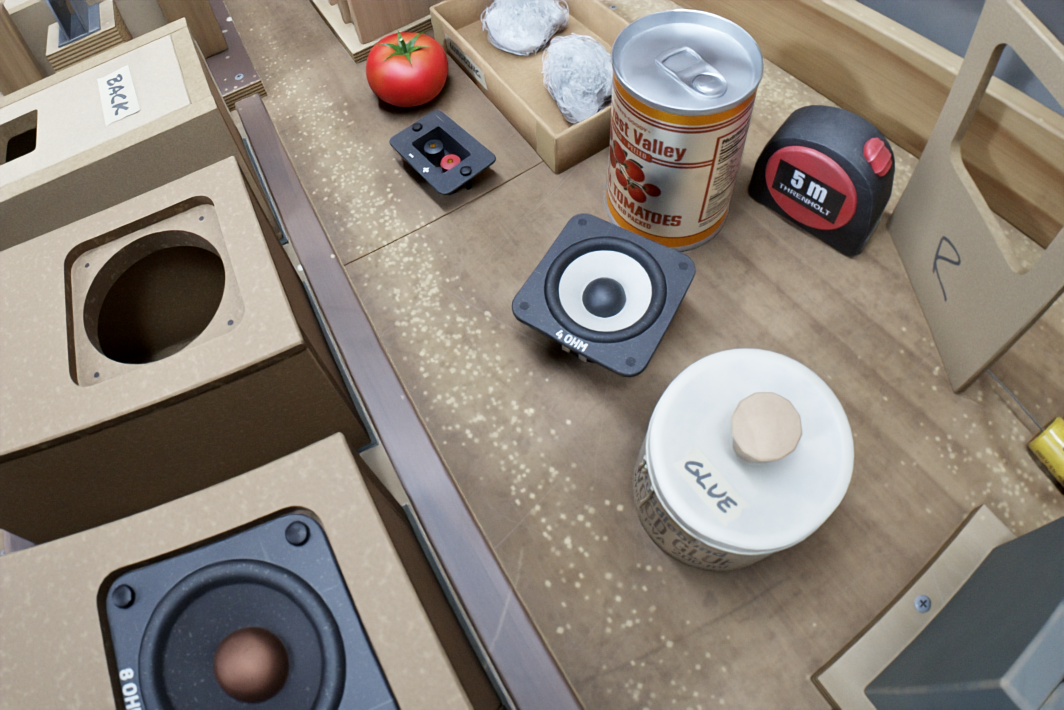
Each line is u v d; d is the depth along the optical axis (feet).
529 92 1.389
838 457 0.481
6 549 0.678
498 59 1.512
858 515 0.528
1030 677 0.171
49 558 0.443
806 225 0.895
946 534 0.452
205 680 0.362
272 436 0.694
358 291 1.087
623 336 0.759
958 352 0.596
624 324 0.789
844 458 0.476
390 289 1.074
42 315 0.704
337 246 1.185
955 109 0.660
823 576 0.488
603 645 0.520
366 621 0.368
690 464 0.542
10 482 0.576
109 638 0.384
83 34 1.396
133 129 0.992
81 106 1.082
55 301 0.721
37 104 1.123
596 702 0.464
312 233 1.101
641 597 0.555
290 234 1.111
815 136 0.831
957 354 0.597
